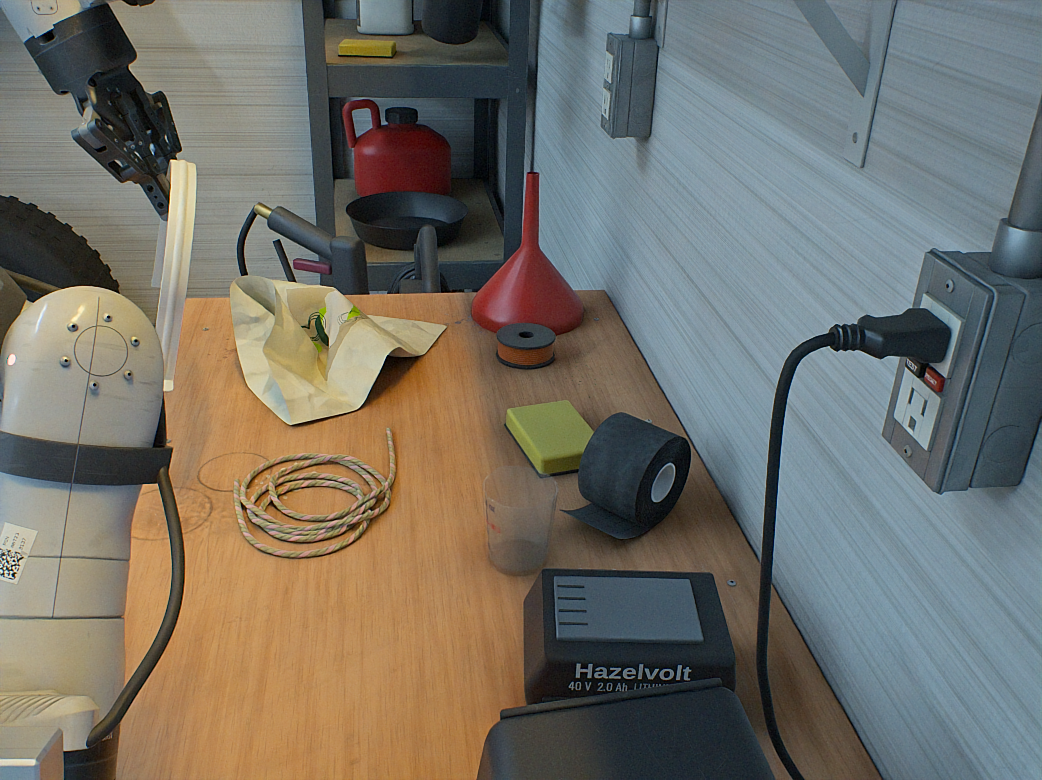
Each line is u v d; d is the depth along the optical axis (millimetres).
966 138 506
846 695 662
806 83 690
